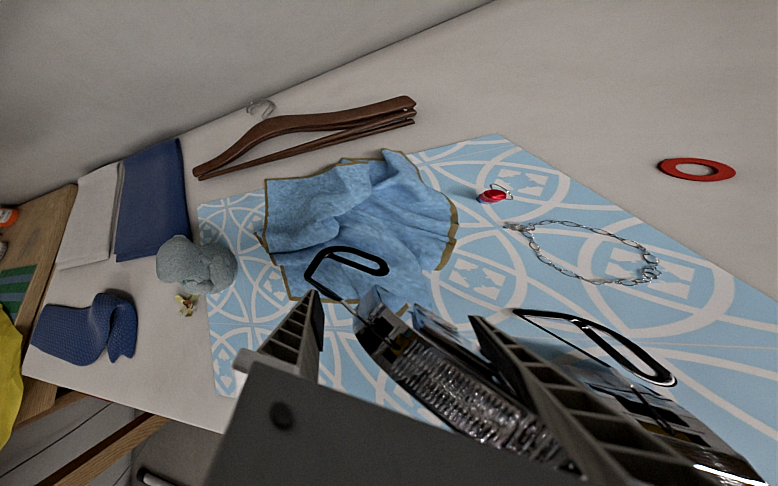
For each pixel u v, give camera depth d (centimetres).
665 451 5.6
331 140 33.6
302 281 26.7
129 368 32.4
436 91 31.1
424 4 34.1
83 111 50.1
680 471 5.3
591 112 22.1
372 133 31.8
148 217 46.2
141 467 88.0
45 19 31.9
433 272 21.6
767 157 16.1
